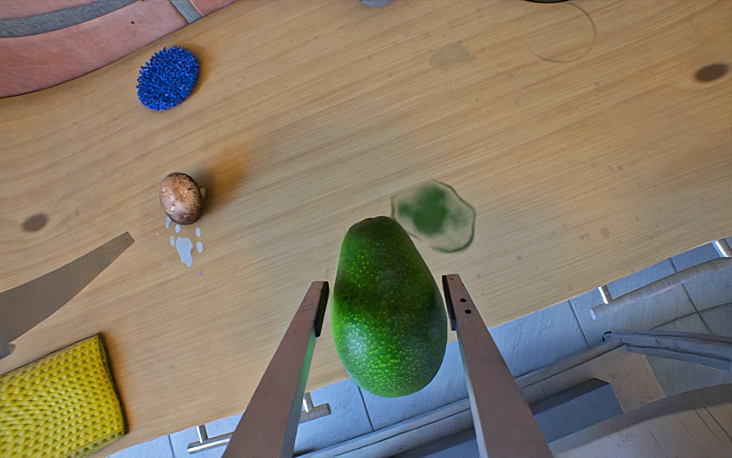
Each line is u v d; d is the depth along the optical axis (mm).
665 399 481
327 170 380
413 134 375
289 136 395
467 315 165
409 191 363
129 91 443
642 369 906
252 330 357
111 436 348
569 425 818
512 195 348
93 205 415
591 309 392
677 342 695
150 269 387
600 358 928
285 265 366
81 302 392
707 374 1013
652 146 338
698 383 1011
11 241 421
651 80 351
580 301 1104
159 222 397
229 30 438
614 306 387
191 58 433
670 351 731
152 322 374
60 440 354
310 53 413
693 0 362
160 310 375
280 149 393
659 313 1062
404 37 400
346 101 394
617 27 368
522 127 360
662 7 365
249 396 344
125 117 435
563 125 355
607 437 443
